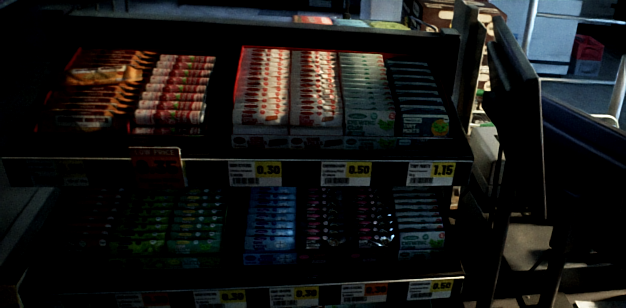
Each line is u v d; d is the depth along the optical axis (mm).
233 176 744
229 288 768
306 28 953
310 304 823
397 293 853
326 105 835
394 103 894
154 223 820
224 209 885
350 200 944
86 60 835
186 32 903
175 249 797
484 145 1426
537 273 1248
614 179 1052
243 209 940
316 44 981
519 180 932
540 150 847
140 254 786
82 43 877
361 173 792
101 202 831
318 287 806
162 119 755
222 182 746
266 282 785
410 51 1032
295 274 849
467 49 1222
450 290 879
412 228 921
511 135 896
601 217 1112
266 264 852
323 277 840
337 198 946
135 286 735
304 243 856
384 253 893
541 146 844
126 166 697
